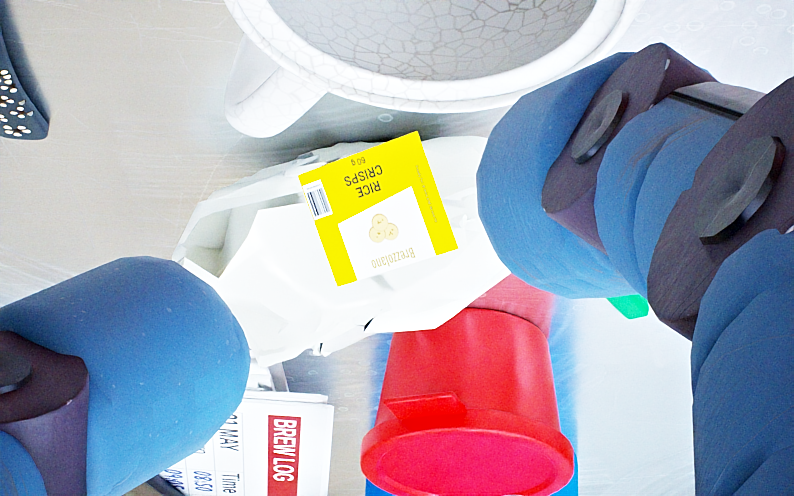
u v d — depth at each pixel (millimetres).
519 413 661
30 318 145
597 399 766
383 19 437
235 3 376
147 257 159
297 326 565
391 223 528
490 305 685
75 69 546
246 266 558
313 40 415
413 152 518
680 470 840
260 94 424
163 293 152
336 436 821
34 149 592
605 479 857
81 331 144
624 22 372
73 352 143
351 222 536
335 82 404
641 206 108
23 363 140
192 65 540
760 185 90
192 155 590
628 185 112
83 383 139
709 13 503
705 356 86
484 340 676
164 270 155
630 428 795
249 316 587
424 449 672
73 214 632
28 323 145
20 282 686
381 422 679
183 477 813
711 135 105
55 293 149
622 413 779
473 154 529
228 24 519
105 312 147
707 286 90
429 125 565
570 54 389
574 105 133
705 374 83
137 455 146
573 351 721
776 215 87
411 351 684
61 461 137
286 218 546
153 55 536
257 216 546
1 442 131
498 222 144
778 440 73
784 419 73
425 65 423
